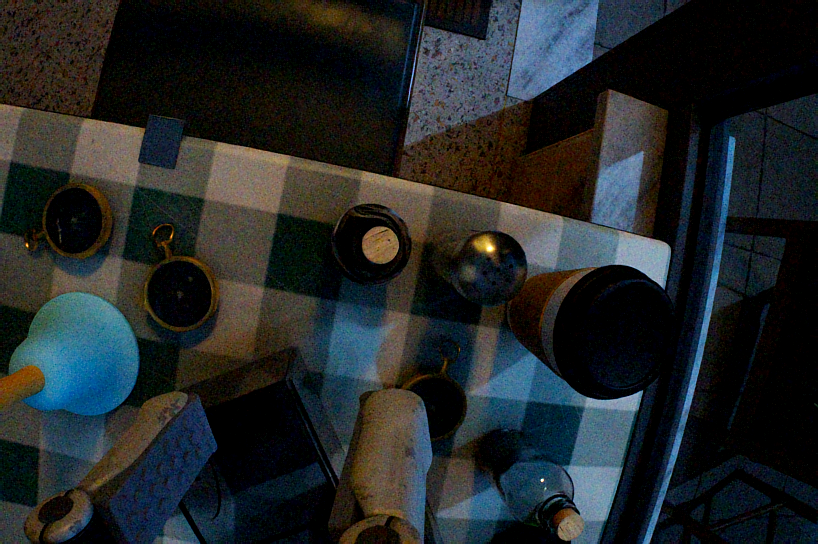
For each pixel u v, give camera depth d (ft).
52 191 0.888
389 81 1.971
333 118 1.937
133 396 0.932
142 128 0.932
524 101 3.661
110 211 0.895
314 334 0.996
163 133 0.925
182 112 1.829
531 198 3.188
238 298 0.967
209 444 0.349
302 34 1.902
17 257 0.877
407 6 1.973
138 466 0.269
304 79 1.911
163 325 0.898
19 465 0.884
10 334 0.878
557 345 0.750
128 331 0.914
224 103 1.858
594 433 1.118
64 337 0.772
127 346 0.908
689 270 1.853
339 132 1.943
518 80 3.641
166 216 0.936
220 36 1.843
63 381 0.730
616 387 0.735
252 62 1.871
